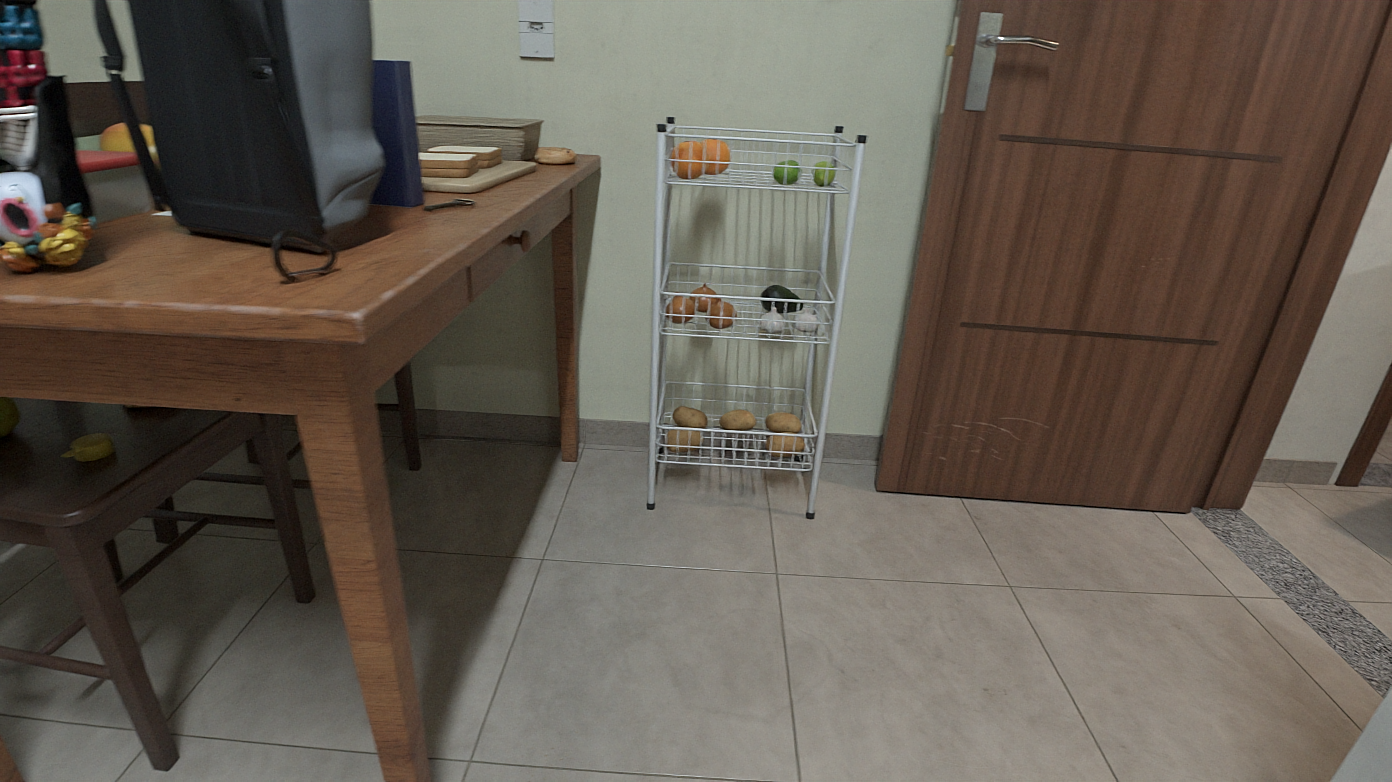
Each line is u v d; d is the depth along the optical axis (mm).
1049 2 1310
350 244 726
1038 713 1162
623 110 1594
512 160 1394
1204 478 1746
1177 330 1552
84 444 894
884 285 1740
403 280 614
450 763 1030
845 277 1421
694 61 1546
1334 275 1520
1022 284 1536
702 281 1754
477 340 1841
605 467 1836
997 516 1707
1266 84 1335
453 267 720
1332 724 1152
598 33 1529
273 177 655
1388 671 1267
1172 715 1165
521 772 1023
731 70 1551
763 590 1422
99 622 862
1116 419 1651
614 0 1501
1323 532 1697
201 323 537
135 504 904
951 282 1546
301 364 601
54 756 990
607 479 1782
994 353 1606
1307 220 1474
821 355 1823
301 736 1055
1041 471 1722
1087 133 1400
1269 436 1691
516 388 1895
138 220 798
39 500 811
